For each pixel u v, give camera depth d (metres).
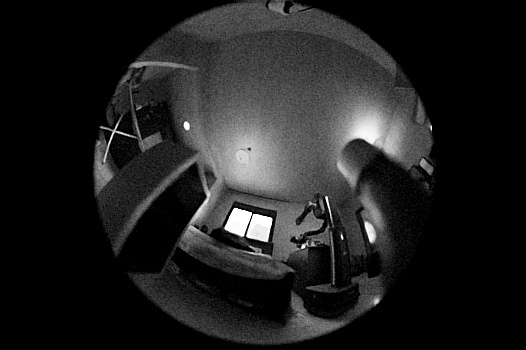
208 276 0.356
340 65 0.754
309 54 0.830
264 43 0.814
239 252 0.667
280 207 3.399
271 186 3.291
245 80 1.485
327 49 0.596
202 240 0.594
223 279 0.367
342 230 0.660
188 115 2.212
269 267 0.478
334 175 2.432
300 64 1.050
